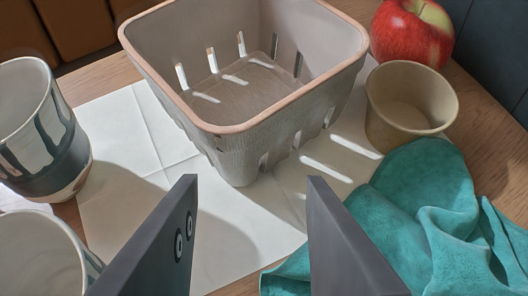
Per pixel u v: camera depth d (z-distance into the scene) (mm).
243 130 199
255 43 348
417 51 288
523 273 200
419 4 306
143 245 60
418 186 268
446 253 192
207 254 250
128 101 333
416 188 267
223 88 328
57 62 749
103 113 326
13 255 175
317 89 221
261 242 254
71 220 266
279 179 282
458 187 257
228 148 211
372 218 243
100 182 284
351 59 229
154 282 63
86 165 258
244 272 242
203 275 241
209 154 251
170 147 302
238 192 276
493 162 282
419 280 222
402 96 310
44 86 243
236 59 345
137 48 272
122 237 258
